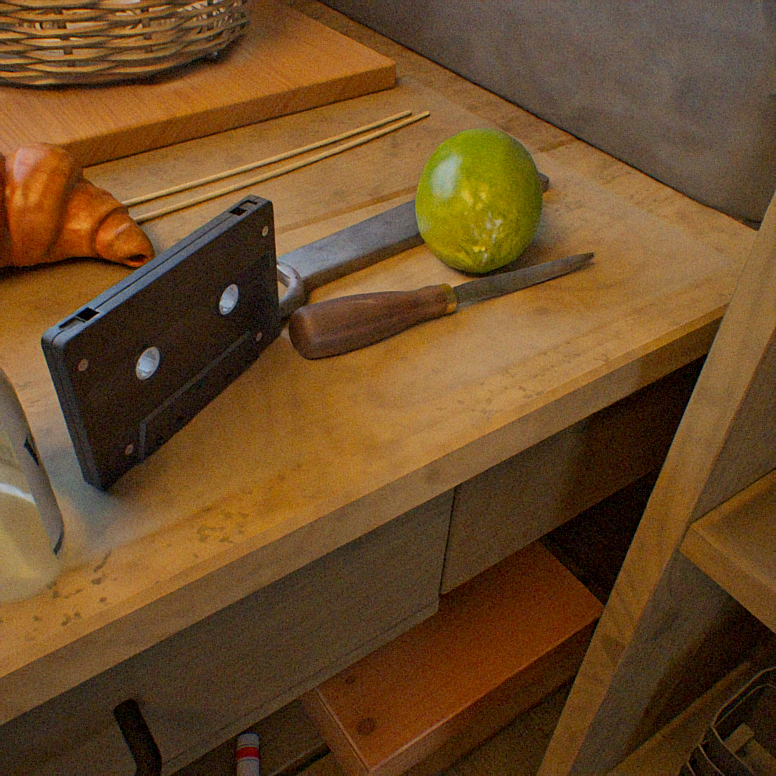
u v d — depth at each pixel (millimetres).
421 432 293
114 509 262
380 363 321
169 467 276
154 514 261
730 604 496
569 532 1106
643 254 389
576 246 392
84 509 261
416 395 308
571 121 476
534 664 834
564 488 433
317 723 812
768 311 268
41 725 284
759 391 295
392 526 345
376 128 483
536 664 838
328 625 364
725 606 491
